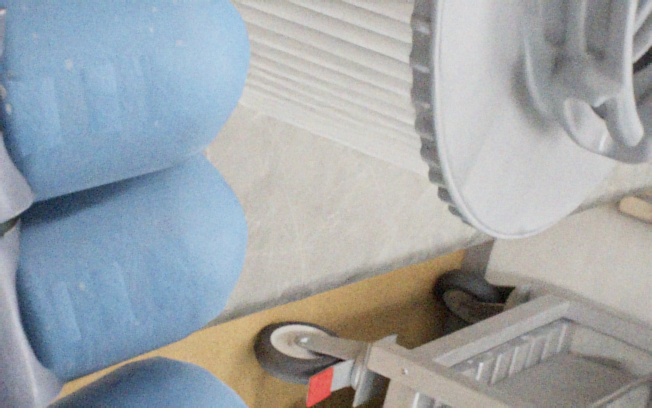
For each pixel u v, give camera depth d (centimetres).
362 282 239.6
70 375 10.7
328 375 209.2
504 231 23.7
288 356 211.7
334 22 21.3
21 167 9.4
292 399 233.5
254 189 30.7
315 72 22.1
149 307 10.6
